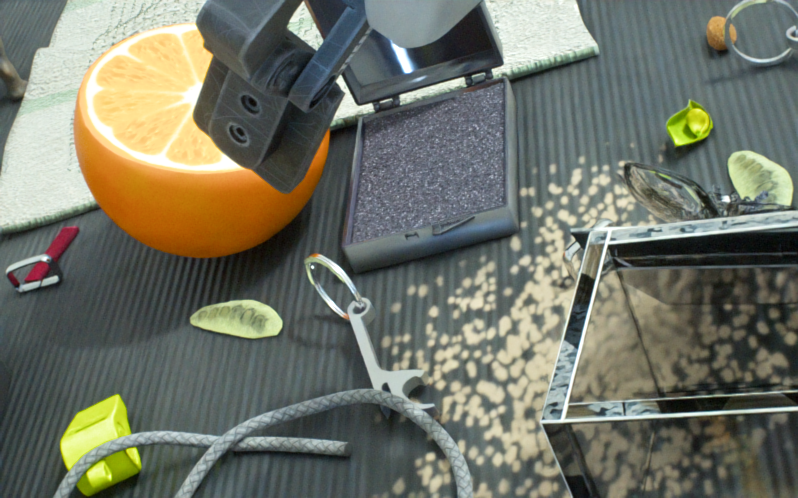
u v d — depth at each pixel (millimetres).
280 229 567
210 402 518
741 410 334
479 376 478
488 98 588
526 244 524
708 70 570
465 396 473
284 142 349
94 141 535
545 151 566
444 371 486
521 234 530
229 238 548
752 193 496
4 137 752
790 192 491
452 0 301
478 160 556
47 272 626
